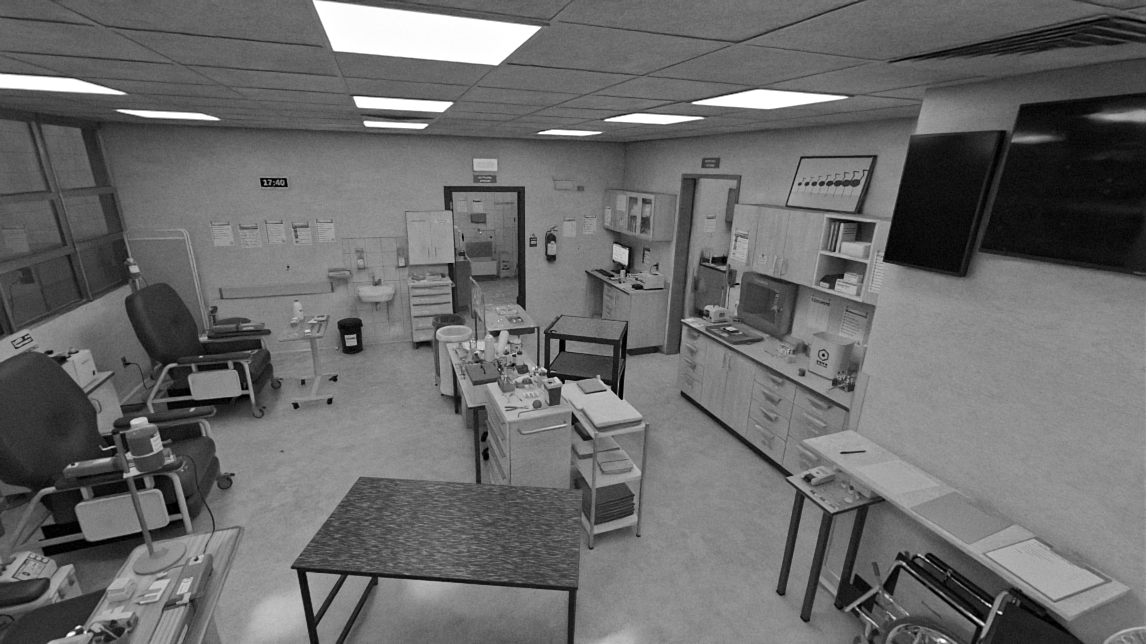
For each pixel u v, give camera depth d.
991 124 1.994
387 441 4.450
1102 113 1.631
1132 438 1.688
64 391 3.084
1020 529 1.998
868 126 3.639
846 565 2.745
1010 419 2.021
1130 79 1.619
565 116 3.713
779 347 4.430
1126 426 1.700
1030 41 1.410
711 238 8.270
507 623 2.703
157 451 1.845
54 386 3.017
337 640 2.526
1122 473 1.720
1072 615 1.612
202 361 4.461
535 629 2.671
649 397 5.399
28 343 3.718
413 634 2.630
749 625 2.718
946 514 2.072
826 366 3.758
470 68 1.943
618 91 2.454
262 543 3.237
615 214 7.067
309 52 1.718
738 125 4.199
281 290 6.244
